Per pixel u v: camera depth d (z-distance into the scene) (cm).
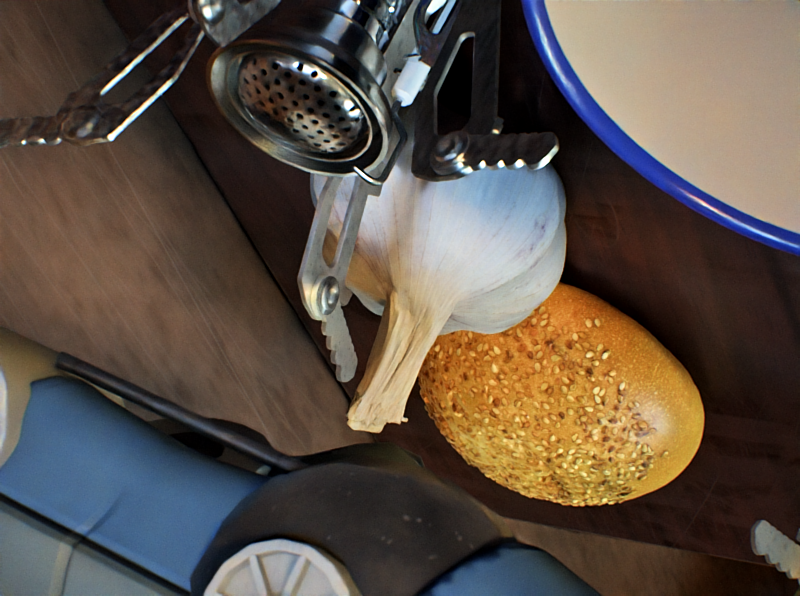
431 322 43.1
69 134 34.0
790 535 55.0
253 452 21.7
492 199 42.8
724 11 28.5
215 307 54.3
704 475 54.3
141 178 51.0
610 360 47.8
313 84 32.3
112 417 22.0
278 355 57.1
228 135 50.3
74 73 48.3
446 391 49.6
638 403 48.1
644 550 81.0
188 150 52.5
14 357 22.0
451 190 42.6
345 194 43.3
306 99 32.6
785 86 28.3
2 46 46.0
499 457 50.2
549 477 50.5
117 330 50.8
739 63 28.3
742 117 27.9
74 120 34.1
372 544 19.2
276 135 33.9
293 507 19.7
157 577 20.2
